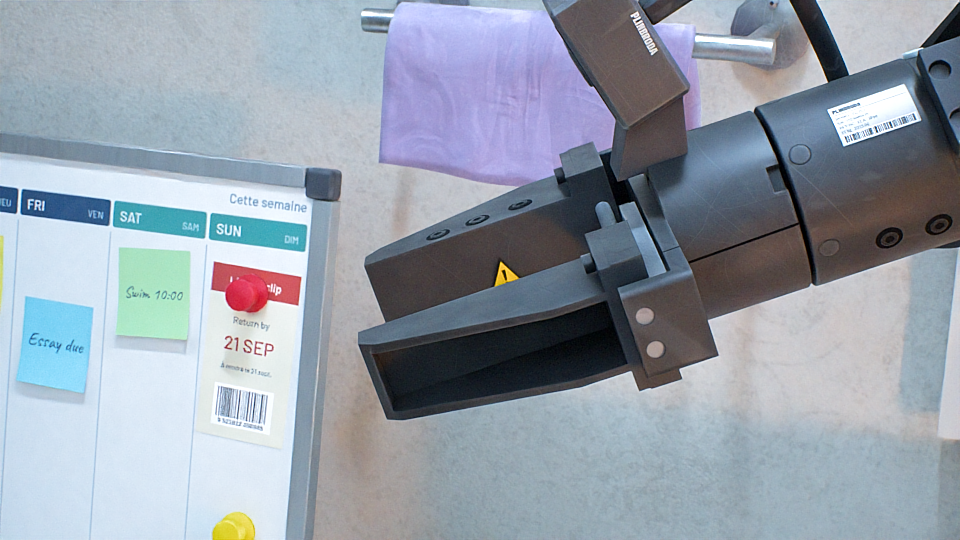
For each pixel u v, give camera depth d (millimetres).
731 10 870
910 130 504
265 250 890
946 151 503
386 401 503
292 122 961
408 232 956
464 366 510
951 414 854
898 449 901
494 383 497
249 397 899
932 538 907
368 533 1013
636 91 502
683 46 801
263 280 889
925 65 502
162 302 911
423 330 492
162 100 983
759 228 508
